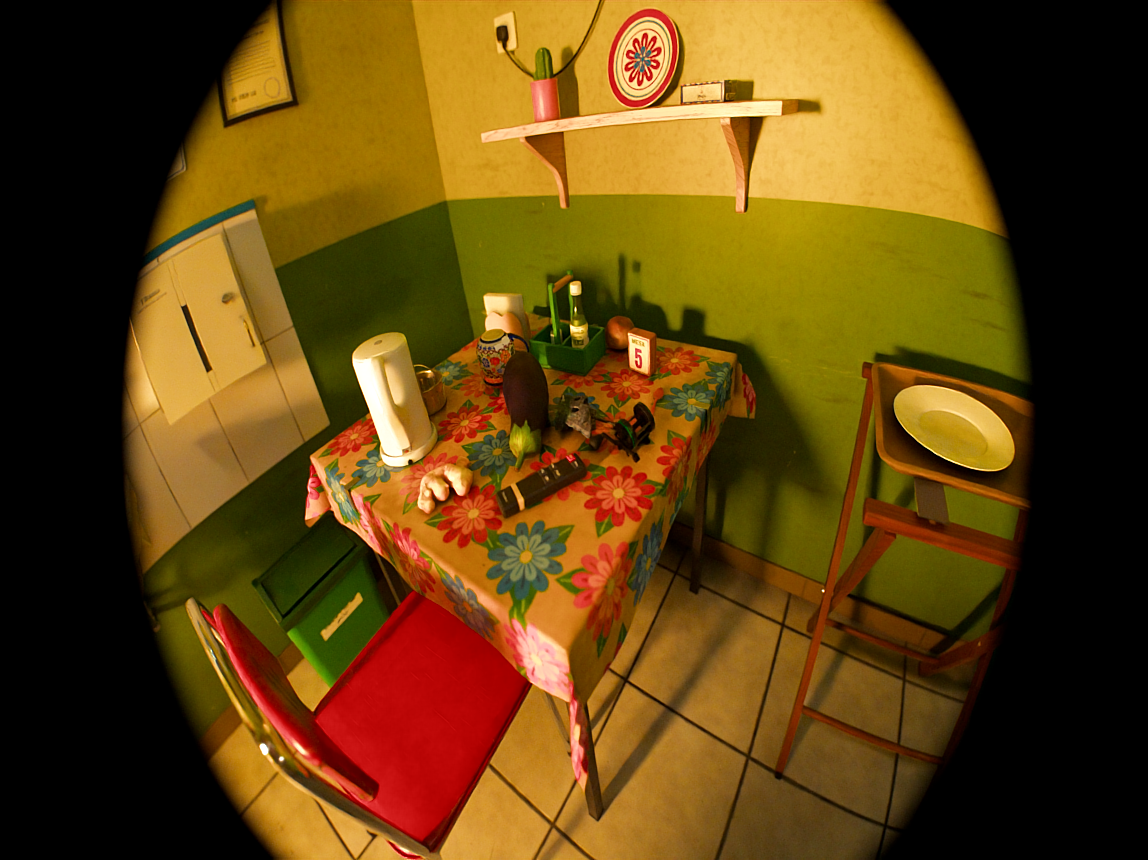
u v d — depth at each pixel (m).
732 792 0.991
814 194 0.882
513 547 0.670
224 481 1.092
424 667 0.852
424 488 0.756
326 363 1.312
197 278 0.857
